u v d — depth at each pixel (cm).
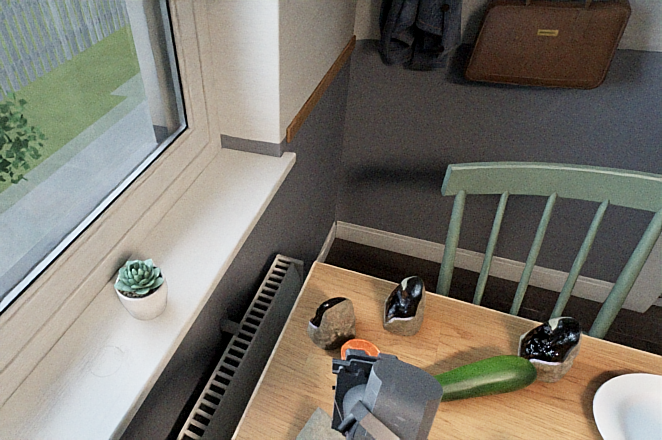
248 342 93.3
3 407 65.8
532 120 130.3
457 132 143.1
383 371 39.2
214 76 99.2
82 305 77.4
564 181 87.3
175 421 86.7
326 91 127.6
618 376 63.7
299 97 106.6
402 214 173.0
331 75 124.2
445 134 145.4
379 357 49.2
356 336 76.8
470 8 120.7
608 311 92.3
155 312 72.4
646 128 118.1
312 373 72.9
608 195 85.5
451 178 92.0
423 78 137.9
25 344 68.4
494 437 61.8
